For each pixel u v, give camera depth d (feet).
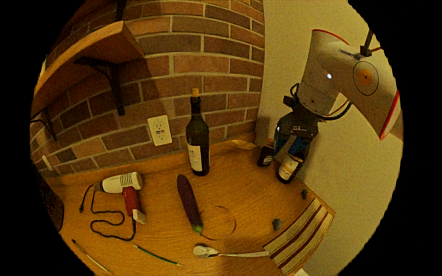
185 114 1.236
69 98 0.359
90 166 0.797
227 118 1.541
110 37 0.170
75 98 0.425
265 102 1.605
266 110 1.628
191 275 0.303
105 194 0.792
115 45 0.262
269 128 1.654
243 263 0.422
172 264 0.376
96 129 0.740
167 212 0.865
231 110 1.523
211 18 0.762
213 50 0.995
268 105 1.565
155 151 1.265
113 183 0.813
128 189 0.853
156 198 0.988
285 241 0.527
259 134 1.897
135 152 1.130
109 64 0.470
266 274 0.259
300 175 1.201
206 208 0.960
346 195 0.471
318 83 0.343
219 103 1.370
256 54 1.224
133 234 0.508
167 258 0.421
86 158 0.738
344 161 0.589
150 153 1.242
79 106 0.500
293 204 0.891
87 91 0.515
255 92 1.563
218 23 0.820
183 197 0.938
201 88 1.169
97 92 0.606
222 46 1.005
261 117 1.765
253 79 1.416
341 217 0.413
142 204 0.876
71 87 0.330
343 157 0.606
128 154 1.087
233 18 0.825
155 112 1.056
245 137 1.840
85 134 0.655
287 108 1.268
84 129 0.630
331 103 0.348
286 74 1.117
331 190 0.707
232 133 1.728
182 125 1.283
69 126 0.452
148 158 1.268
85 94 0.509
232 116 1.565
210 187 1.202
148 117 1.041
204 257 0.477
